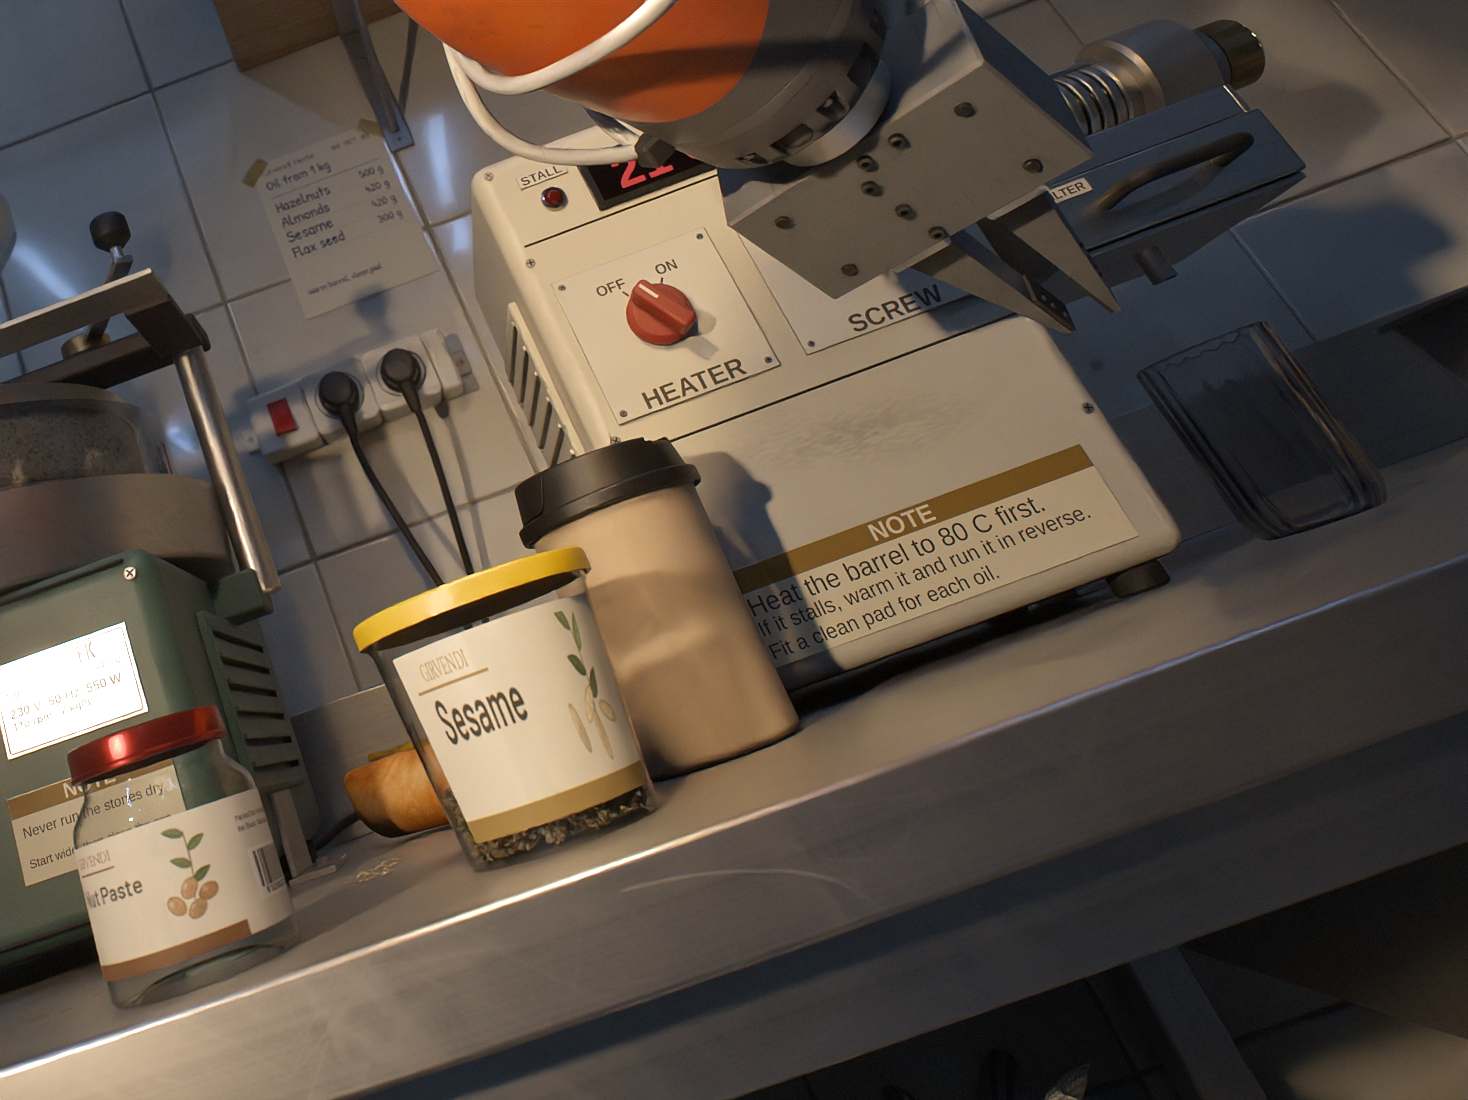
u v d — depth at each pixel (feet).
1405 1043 2.416
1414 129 3.139
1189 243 2.368
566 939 1.088
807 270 1.716
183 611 2.060
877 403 2.024
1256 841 1.133
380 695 3.023
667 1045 1.161
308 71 3.882
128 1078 1.110
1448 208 3.044
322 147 3.753
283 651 3.176
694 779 1.544
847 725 1.526
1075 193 2.185
